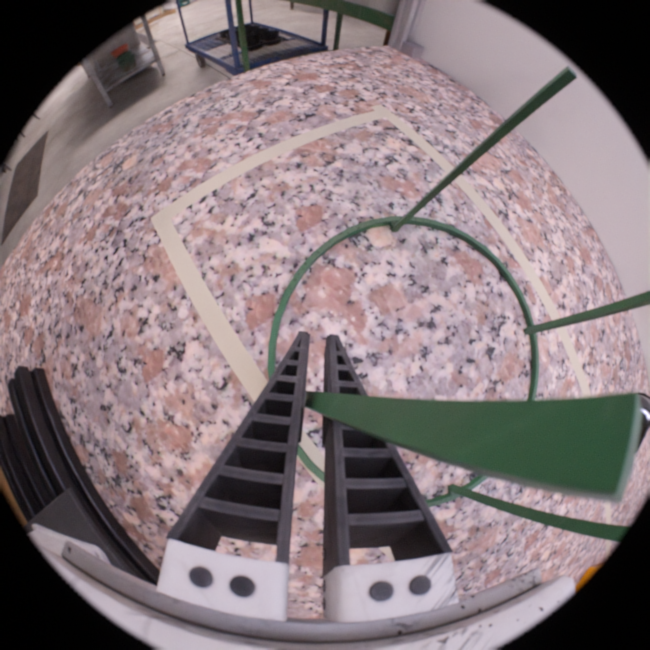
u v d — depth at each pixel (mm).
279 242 200
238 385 181
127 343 179
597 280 228
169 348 181
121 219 196
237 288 192
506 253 216
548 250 224
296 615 146
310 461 170
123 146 212
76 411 164
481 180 230
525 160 250
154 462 165
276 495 54
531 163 250
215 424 175
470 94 270
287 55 968
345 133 226
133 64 973
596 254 236
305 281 197
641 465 190
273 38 943
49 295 177
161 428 171
